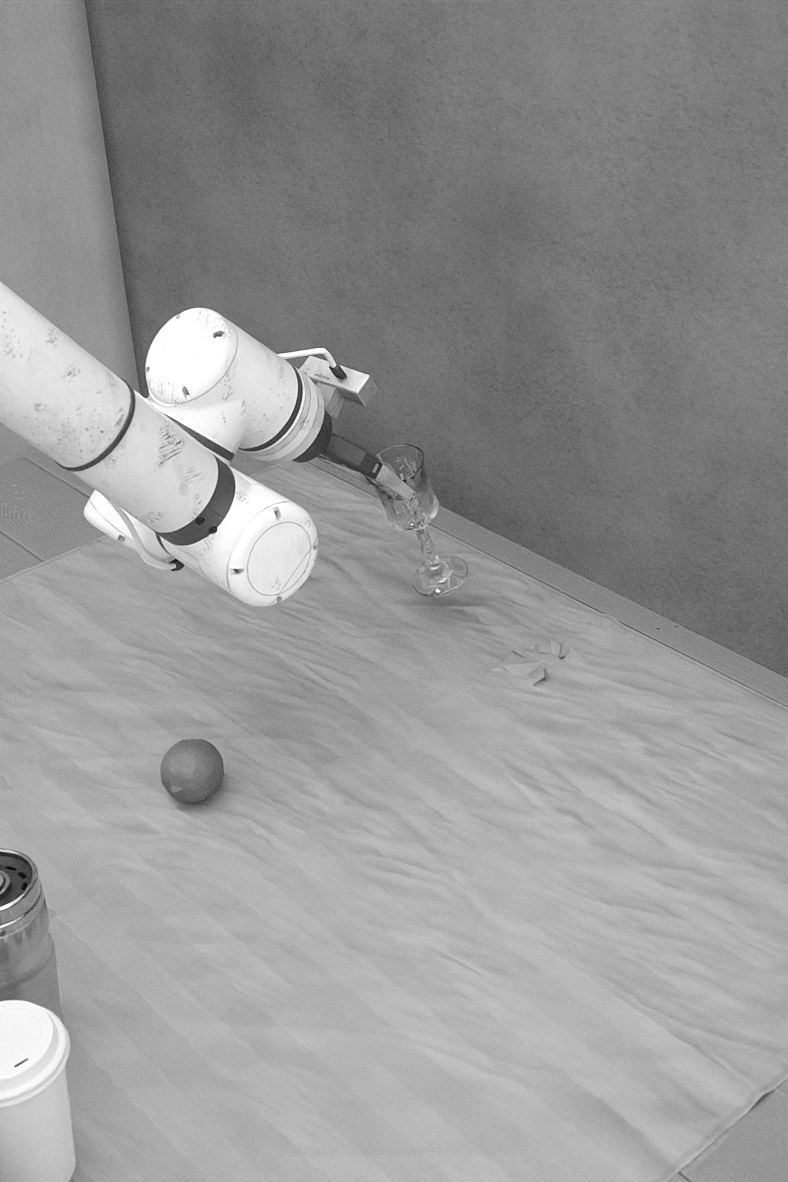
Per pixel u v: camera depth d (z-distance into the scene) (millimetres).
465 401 2171
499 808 1616
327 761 1693
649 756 1676
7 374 1213
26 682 1843
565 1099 1303
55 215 2571
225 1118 1302
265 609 1952
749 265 1731
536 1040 1357
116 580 2026
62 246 2600
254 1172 1256
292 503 1431
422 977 1424
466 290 2082
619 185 1822
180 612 1955
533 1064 1335
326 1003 1403
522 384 2073
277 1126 1293
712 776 1643
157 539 1497
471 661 1838
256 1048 1363
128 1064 1355
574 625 1892
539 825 1591
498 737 1715
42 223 2560
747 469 1847
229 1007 1404
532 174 1915
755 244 1715
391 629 1902
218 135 2349
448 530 2097
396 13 1978
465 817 1606
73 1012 1408
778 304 1723
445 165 2020
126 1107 1316
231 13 2216
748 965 1419
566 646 1843
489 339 2086
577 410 2017
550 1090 1311
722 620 1973
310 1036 1372
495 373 2104
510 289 2021
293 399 1577
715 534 1925
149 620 1943
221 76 2288
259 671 1841
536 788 1640
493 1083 1320
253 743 1725
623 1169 1243
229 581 1416
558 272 1947
